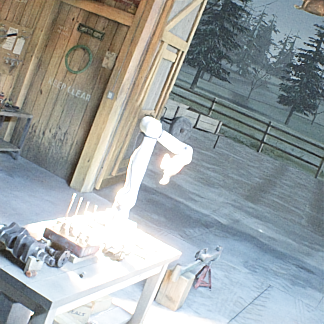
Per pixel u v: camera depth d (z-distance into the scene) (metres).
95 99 7.605
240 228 9.072
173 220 7.968
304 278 7.687
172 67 9.001
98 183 7.847
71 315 3.479
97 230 3.630
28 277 2.603
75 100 7.714
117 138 7.746
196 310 5.241
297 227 11.000
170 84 9.327
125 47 7.245
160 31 7.550
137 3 7.376
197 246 7.217
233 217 9.644
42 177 7.452
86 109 7.654
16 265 2.672
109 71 7.530
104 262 3.160
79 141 7.693
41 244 2.702
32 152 7.965
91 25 7.626
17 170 7.296
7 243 2.652
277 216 11.287
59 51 7.805
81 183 7.477
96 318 3.655
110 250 3.360
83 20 7.671
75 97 7.714
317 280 7.840
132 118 8.011
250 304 5.935
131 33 7.214
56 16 7.825
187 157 3.450
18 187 6.648
